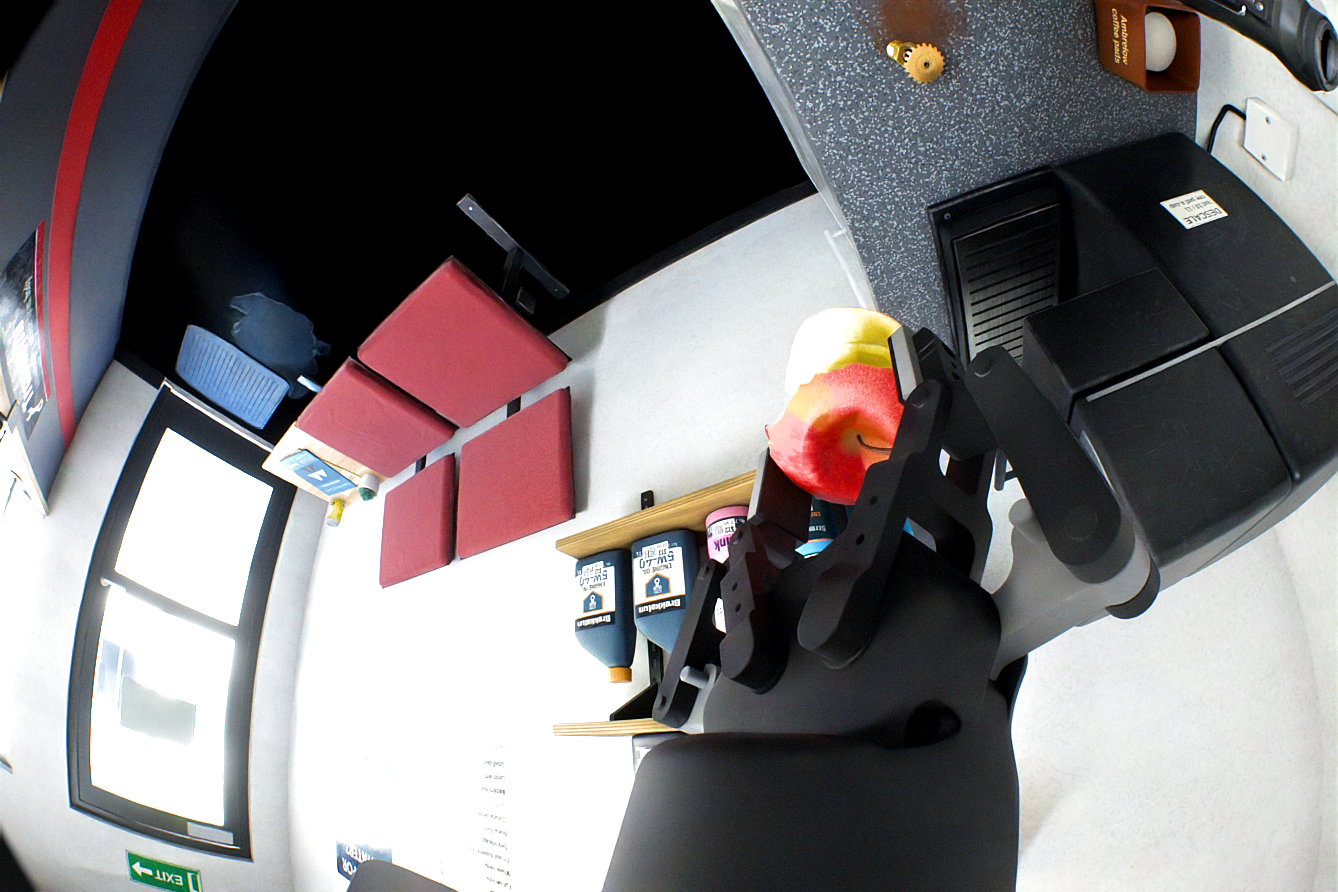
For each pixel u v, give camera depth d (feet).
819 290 3.446
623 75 3.185
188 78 1.670
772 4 0.906
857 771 0.173
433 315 3.363
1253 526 0.755
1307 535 0.933
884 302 1.854
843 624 0.266
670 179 4.087
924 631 0.237
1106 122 1.066
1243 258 0.735
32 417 1.464
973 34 0.917
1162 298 0.886
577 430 4.138
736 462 3.131
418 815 3.090
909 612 0.255
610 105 3.405
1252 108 0.530
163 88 1.344
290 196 3.329
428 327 3.452
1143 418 0.834
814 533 2.223
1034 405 0.240
